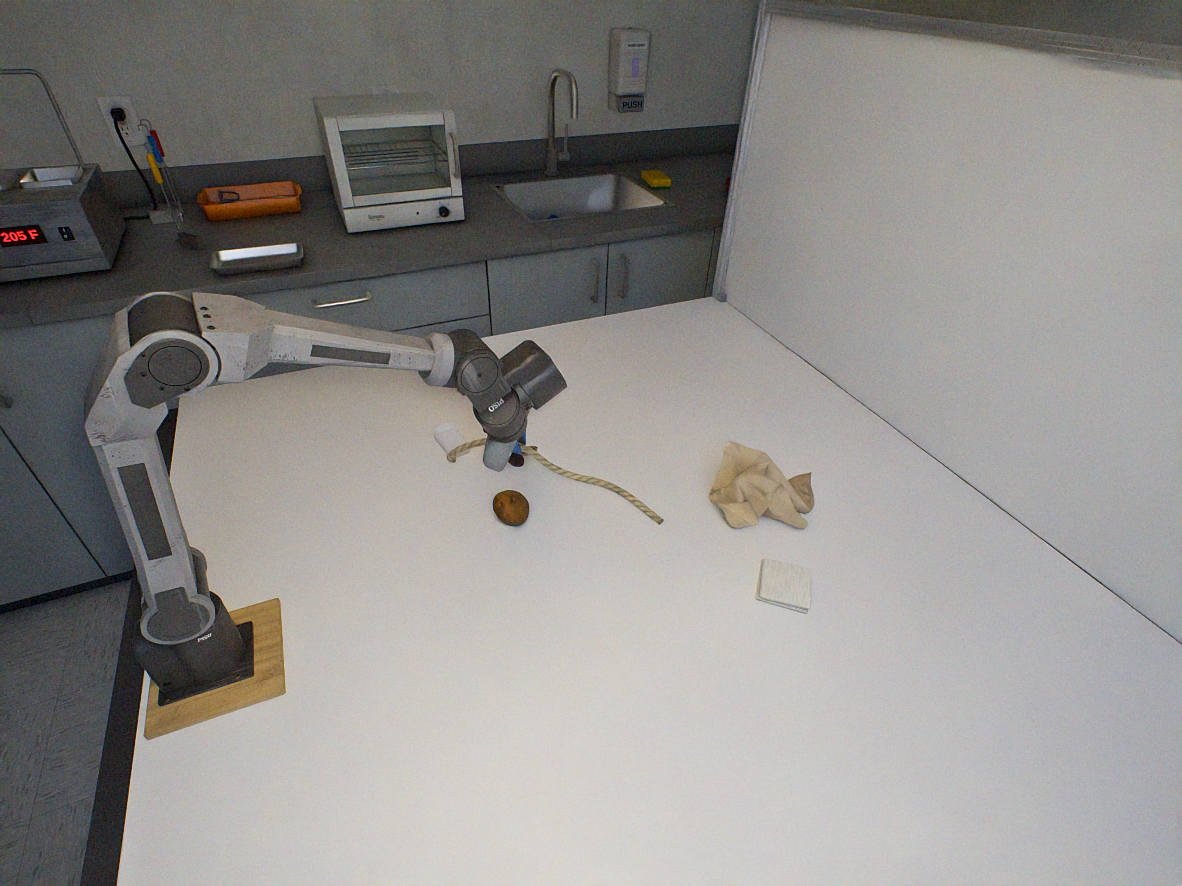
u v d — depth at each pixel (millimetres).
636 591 825
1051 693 727
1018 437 919
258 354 522
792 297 1299
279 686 693
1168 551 775
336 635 759
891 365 1103
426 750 654
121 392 475
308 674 718
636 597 817
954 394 1001
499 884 563
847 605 817
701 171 2242
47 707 1542
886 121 999
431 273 1613
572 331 1379
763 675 734
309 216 1762
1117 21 1456
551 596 814
